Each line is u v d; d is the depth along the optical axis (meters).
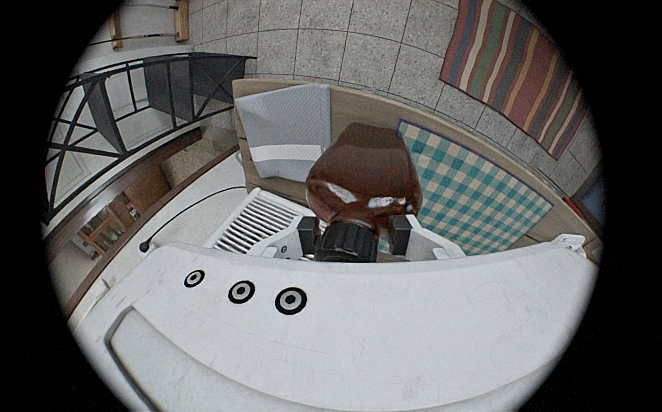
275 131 0.268
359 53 0.676
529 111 0.451
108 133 0.321
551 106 0.341
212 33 0.700
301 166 0.300
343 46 0.671
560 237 0.160
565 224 0.145
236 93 0.240
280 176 0.331
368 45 0.633
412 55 0.595
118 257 0.334
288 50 0.748
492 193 0.205
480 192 0.214
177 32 0.623
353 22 0.564
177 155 1.778
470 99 0.611
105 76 0.164
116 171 0.628
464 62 0.500
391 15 0.484
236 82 0.225
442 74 0.592
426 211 0.280
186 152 1.666
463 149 0.188
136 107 0.566
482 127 0.669
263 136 0.281
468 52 0.456
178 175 2.116
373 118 0.212
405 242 0.077
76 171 0.332
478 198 0.222
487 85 0.513
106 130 0.315
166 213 0.537
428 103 0.730
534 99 0.393
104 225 1.278
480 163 0.188
